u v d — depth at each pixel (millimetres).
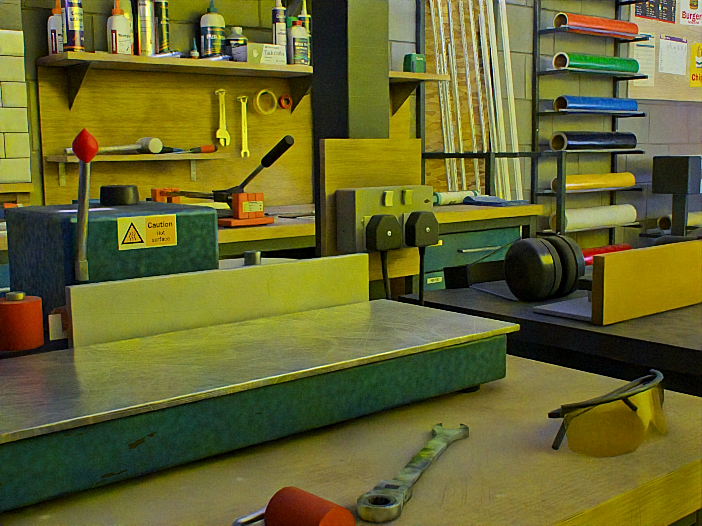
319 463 644
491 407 776
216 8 3130
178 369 673
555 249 1312
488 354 811
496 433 706
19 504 541
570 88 4607
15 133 2734
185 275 827
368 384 718
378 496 559
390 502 548
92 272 799
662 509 616
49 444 549
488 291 1322
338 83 1218
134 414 586
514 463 639
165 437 602
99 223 799
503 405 782
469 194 3437
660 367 1021
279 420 663
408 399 749
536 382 856
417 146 1284
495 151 3961
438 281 3107
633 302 1151
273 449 674
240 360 699
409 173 1278
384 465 638
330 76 1230
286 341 766
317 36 1244
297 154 3502
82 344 768
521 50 4330
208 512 559
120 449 581
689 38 5277
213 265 880
